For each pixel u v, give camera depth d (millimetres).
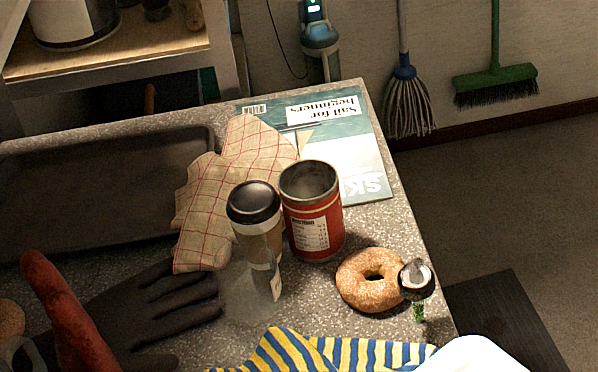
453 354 468
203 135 1144
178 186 1058
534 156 2388
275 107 1206
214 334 834
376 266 883
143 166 1102
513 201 2217
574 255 2017
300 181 939
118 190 1058
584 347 1763
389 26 2233
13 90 1176
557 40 2397
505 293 1918
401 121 2283
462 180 2314
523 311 1864
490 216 2170
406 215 981
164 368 780
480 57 2361
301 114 1185
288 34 2170
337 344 802
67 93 1686
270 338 791
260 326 841
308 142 1122
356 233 958
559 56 2430
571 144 2426
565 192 2234
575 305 1873
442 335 814
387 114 2273
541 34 2372
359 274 869
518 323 1833
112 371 606
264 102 1221
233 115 1203
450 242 2093
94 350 583
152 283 896
